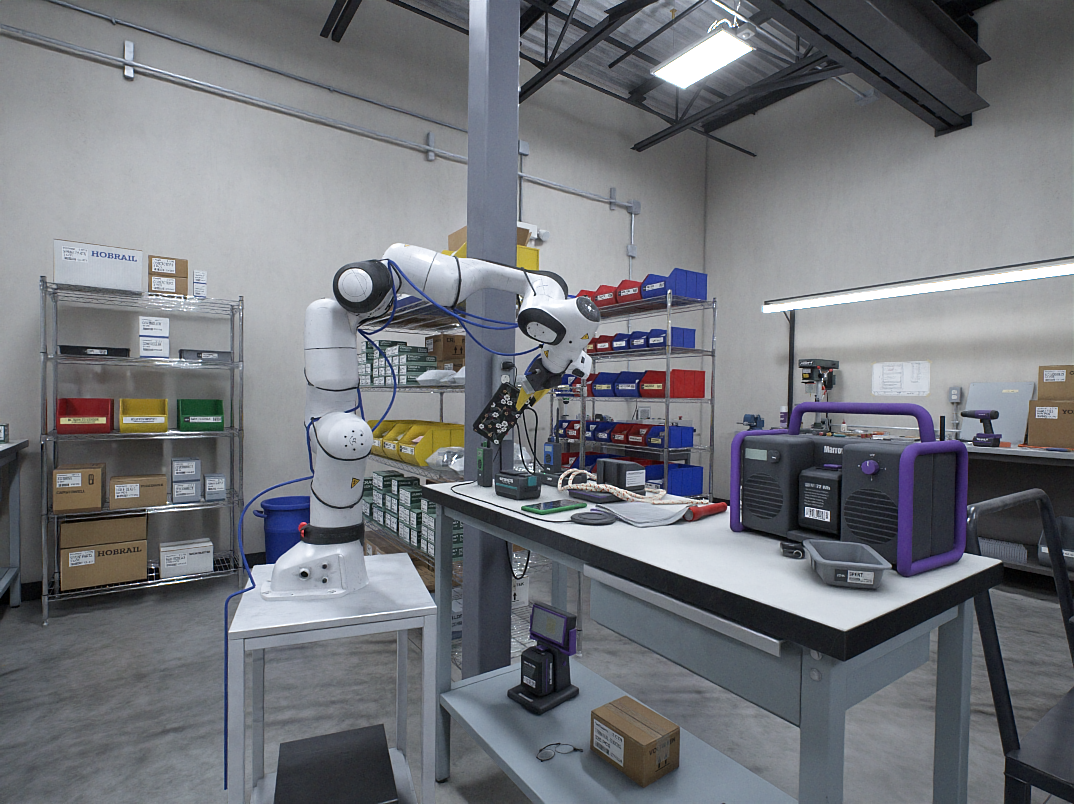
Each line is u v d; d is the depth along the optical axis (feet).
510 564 6.667
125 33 10.796
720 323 20.009
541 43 15.870
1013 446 11.872
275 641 3.386
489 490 5.321
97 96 10.584
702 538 3.602
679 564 3.028
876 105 15.711
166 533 11.402
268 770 5.718
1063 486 12.291
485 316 6.433
